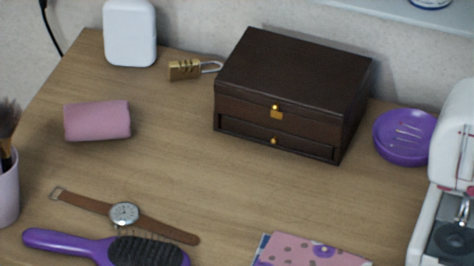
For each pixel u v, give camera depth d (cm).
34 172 168.1
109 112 168.7
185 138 173.2
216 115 172.2
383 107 178.2
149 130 174.2
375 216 163.1
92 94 179.4
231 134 173.4
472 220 153.8
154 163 169.6
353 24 175.1
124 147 171.7
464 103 141.3
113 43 180.9
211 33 185.3
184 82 181.6
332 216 163.0
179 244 159.2
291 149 171.0
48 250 157.2
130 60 182.7
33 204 163.9
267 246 158.9
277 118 167.9
